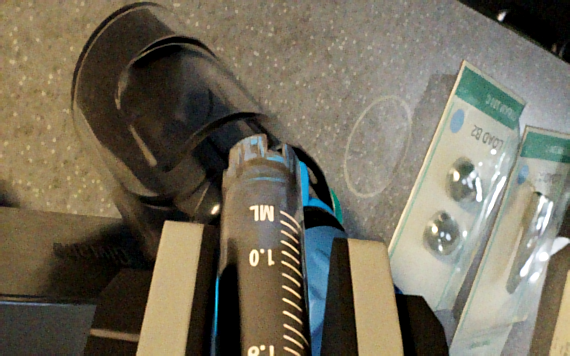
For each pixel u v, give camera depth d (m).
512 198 0.583
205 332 0.082
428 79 0.472
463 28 0.473
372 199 0.484
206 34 0.366
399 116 0.469
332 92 0.428
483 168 0.509
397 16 0.435
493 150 0.542
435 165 0.507
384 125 0.464
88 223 0.346
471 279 0.593
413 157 0.492
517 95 0.537
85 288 0.302
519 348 0.698
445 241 0.523
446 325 0.597
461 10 0.466
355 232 0.486
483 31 0.486
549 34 0.706
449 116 0.493
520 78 0.531
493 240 0.585
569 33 2.179
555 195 0.586
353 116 0.445
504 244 0.602
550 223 0.628
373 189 0.481
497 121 0.506
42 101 0.328
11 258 0.294
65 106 0.336
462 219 0.551
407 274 0.536
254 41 0.384
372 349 0.078
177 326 0.078
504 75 0.518
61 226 0.333
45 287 0.290
